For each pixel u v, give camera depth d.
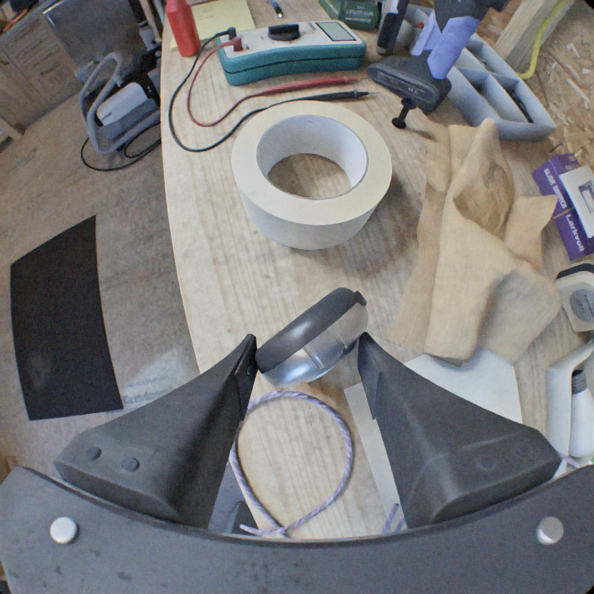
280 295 0.211
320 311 0.102
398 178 0.229
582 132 0.223
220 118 0.233
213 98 0.241
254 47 0.208
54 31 0.623
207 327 0.207
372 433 0.196
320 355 0.098
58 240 1.094
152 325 1.052
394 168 0.231
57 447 0.938
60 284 1.061
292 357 0.100
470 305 0.172
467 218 0.182
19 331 1.015
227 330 0.207
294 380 0.104
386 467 0.192
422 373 0.204
